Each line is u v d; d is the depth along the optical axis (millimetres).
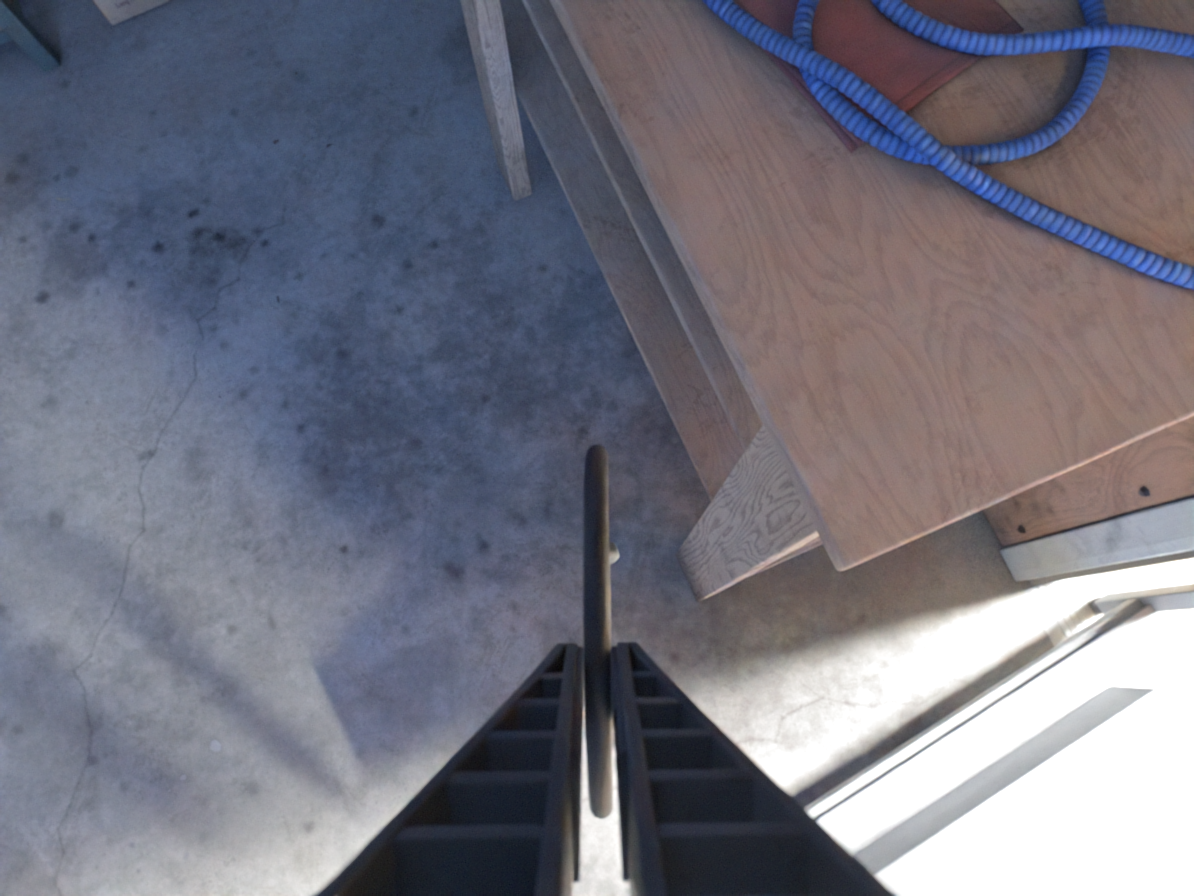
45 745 1336
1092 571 1179
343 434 1447
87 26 1667
